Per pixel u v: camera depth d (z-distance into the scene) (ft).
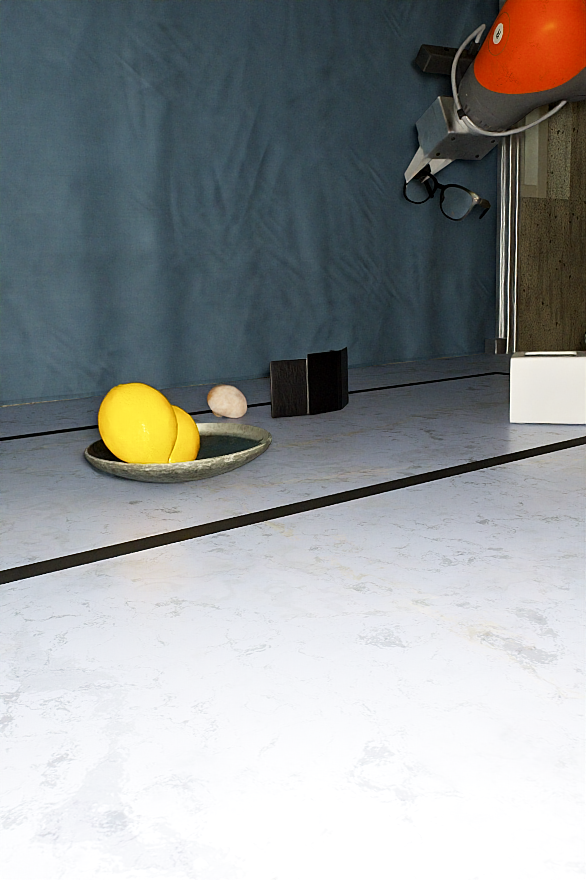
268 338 4.975
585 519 1.749
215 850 0.749
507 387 4.046
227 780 0.857
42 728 0.975
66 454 2.712
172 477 2.089
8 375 4.071
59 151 4.033
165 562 1.569
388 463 2.385
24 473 2.435
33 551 1.669
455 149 3.719
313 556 1.572
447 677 1.065
